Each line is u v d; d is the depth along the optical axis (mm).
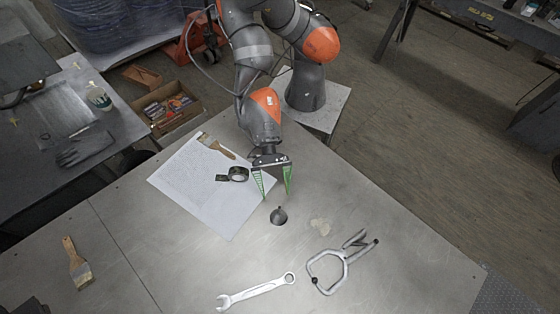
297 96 1327
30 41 881
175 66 2783
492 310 1686
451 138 2440
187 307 771
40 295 769
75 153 1086
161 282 803
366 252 867
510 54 3194
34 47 899
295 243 886
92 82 1307
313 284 821
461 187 2165
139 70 2523
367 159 2268
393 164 2254
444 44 3238
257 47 800
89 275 794
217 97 2573
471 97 2751
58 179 1020
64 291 777
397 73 2900
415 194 2110
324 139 1373
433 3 3569
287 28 938
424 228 936
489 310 1685
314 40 1005
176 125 1730
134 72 2689
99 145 1098
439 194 2121
